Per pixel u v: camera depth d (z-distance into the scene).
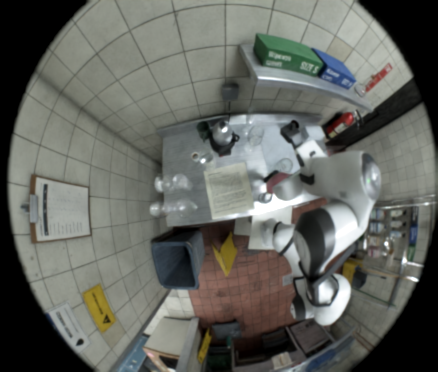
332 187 0.162
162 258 0.881
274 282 1.406
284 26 0.197
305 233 0.161
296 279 0.384
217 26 0.218
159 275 0.769
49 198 0.148
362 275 0.861
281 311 1.301
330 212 0.155
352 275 0.993
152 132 0.730
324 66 0.217
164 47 0.253
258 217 0.888
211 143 0.722
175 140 0.788
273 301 1.348
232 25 0.217
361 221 0.117
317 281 0.139
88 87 0.229
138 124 0.607
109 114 0.433
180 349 0.703
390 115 0.405
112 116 0.457
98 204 0.439
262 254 1.482
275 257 1.469
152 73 0.340
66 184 0.241
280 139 0.779
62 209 0.207
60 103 0.155
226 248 1.165
